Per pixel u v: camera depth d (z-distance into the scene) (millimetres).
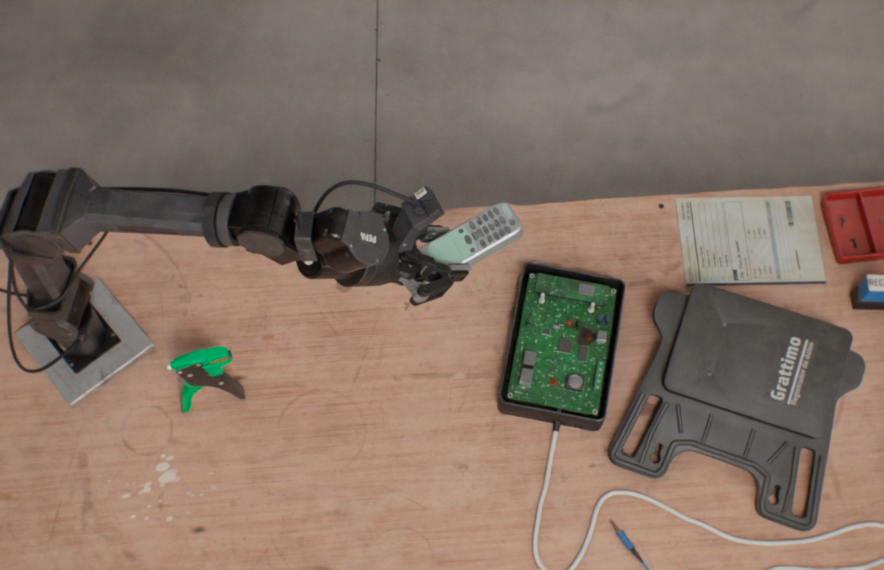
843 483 1770
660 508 1748
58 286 1602
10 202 1481
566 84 2998
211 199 1345
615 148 2931
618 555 1720
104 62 2989
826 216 1925
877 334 1863
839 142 2953
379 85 2983
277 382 1808
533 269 1855
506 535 1727
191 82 2973
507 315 1860
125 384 1801
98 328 1763
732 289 1887
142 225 1368
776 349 1747
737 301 1762
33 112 2928
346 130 2931
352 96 2969
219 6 3062
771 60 3042
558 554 1719
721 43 3058
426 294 1438
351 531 1724
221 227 1337
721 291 1766
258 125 2930
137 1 3062
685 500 1754
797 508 1753
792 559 1724
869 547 1734
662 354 1780
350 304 1860
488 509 1741
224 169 2881
